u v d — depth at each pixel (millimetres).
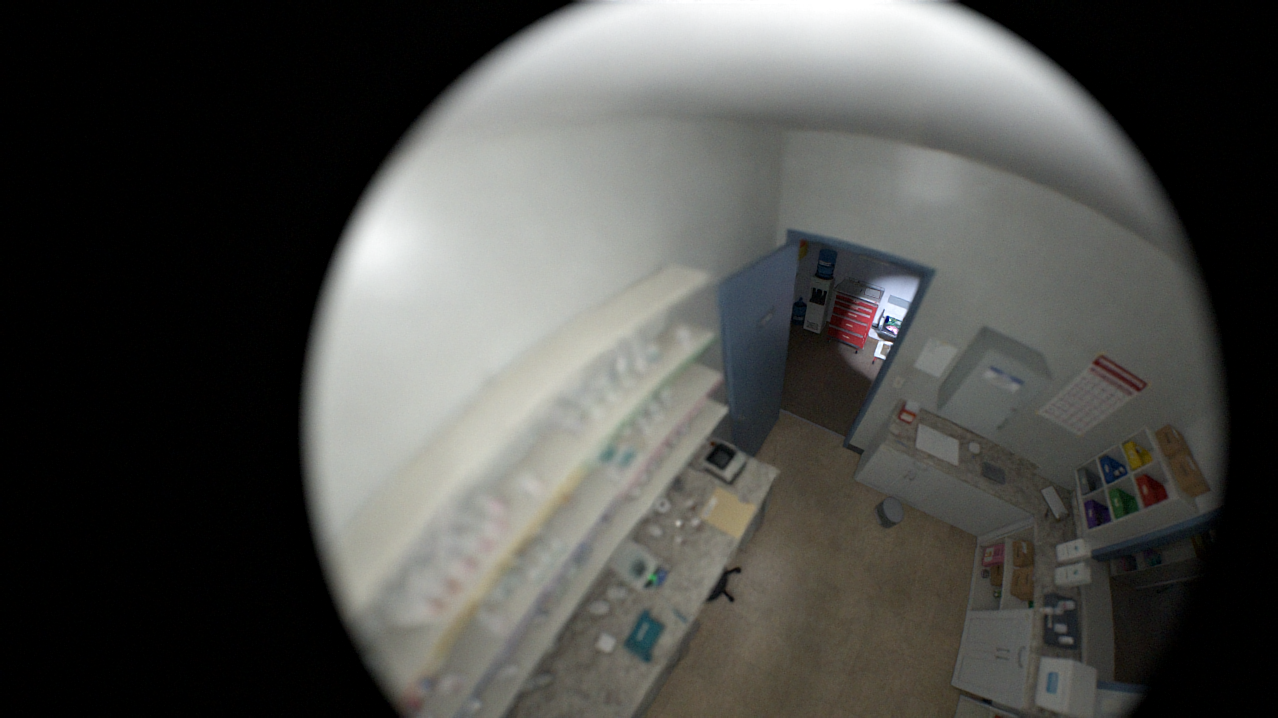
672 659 1274
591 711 898
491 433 446
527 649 733
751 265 1220
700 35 140
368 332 260
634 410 822
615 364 805
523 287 525
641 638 1139
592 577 942
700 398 1202
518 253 474
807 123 769
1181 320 620
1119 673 1297
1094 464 1400
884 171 1037
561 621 822
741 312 1310
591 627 1148
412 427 389
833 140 1022
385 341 293
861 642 1839
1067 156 246
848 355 3985
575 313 700
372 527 288
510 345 558
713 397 1819
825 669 1721
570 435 754
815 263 3691
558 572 727
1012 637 1271
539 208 461
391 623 349
